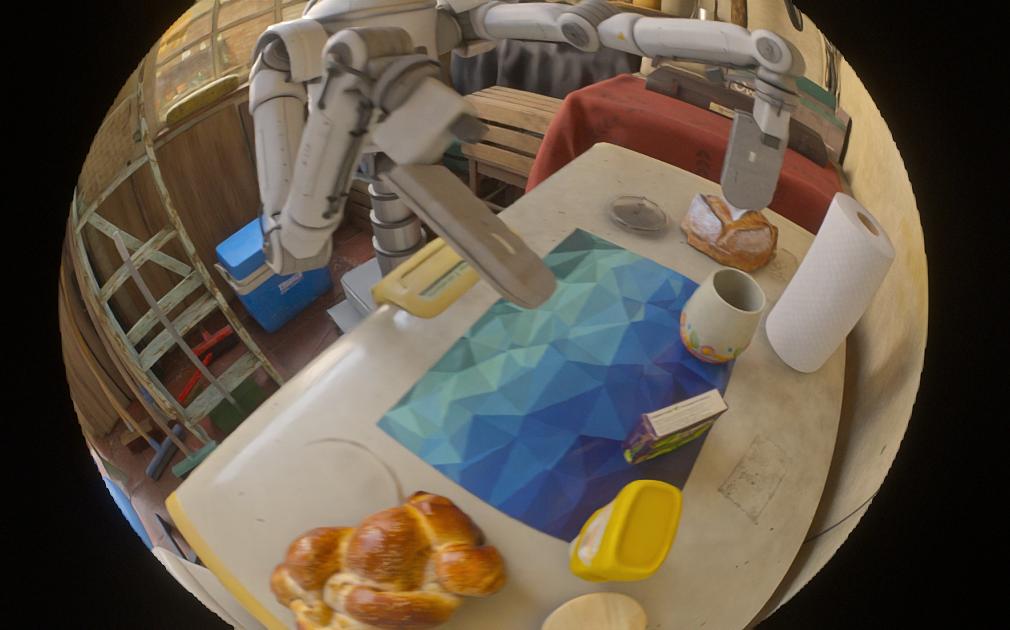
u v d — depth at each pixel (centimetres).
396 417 39.7
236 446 35.8
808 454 34.0
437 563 24.7
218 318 162.9
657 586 26.4
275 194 55.9
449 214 30.7
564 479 35.0
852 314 32.9
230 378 120.9
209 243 148.8
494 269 31.0
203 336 139.9
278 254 54.7
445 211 30.7
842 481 36.1
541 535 31.3
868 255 27.4
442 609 22.3
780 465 33.9
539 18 60.2
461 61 175.5
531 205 66.5
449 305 50.6
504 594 27.1
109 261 102.5
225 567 24.5
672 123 88.1
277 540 28.8
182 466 97.8
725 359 41.0
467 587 23.3
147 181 106.6
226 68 297.5
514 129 285.1
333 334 158.9
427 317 49.1
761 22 122.7
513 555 29.9
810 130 87.2
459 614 25.4
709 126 91.7
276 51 53.1
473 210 34.9
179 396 125.0
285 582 22.6
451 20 74.4
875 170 58.4
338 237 203.3
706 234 56.5
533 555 29.9
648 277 54.3
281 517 30.8
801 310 39.4
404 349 45.9
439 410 40.4
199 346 139.9
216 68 113.7
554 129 106.4
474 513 32.9
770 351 45.3
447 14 73.4
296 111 58.8
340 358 44.9
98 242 92.2
